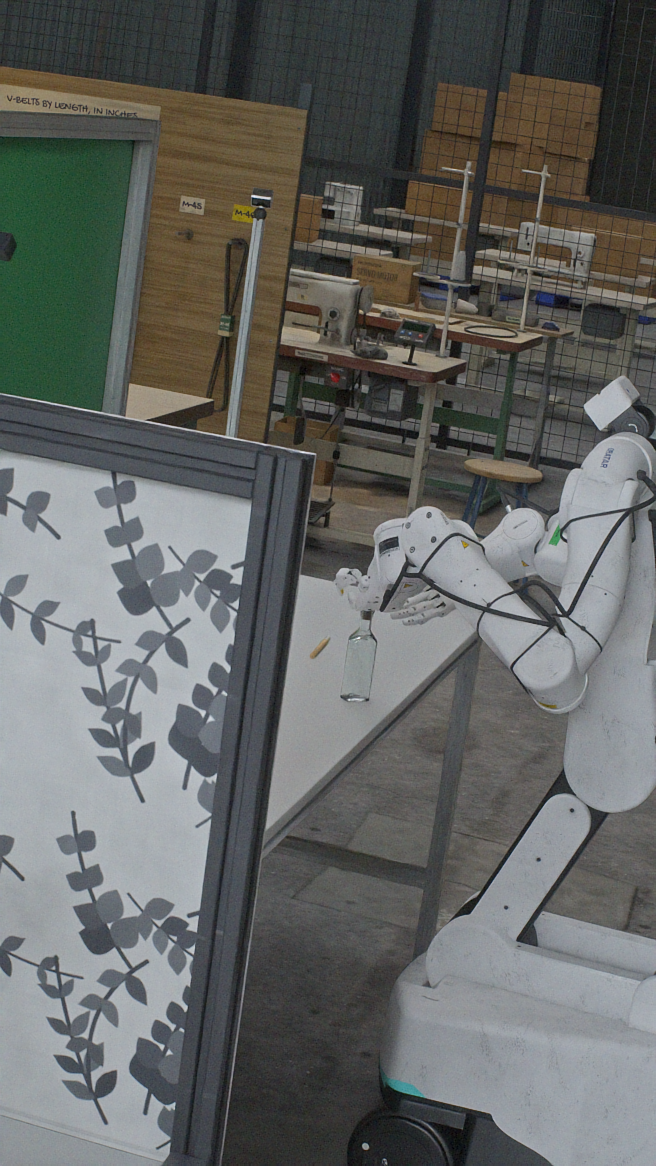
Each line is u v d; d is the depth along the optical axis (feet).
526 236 42.259
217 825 6.174
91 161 13.560
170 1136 6.540
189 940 6.405
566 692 9.985
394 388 26.210
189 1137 6.409
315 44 57.295
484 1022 10.934
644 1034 11.017
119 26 44.450
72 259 13.578
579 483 10.268
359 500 30.854
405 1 64.908
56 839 6.468
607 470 10.267
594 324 41.801
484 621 10.229
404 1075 11.016
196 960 6.266
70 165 13.246
